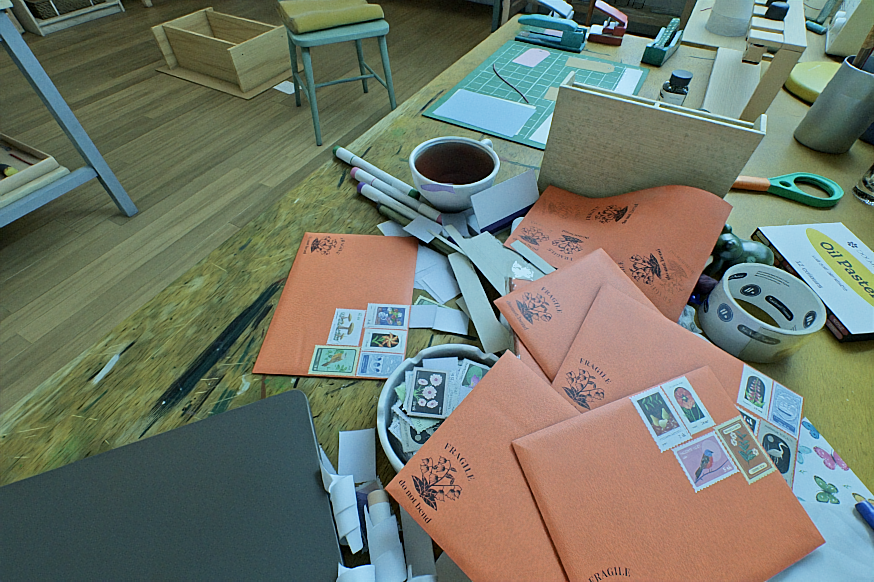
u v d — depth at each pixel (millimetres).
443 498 264
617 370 332
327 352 381
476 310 401
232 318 407
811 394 367
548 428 295
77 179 1432
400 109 685
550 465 282
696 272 401
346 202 526
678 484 289
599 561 258
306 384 363
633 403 314
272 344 386
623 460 291
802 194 537
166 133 2029
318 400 354
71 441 328
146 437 331
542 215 481
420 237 468
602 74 781
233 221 1625
